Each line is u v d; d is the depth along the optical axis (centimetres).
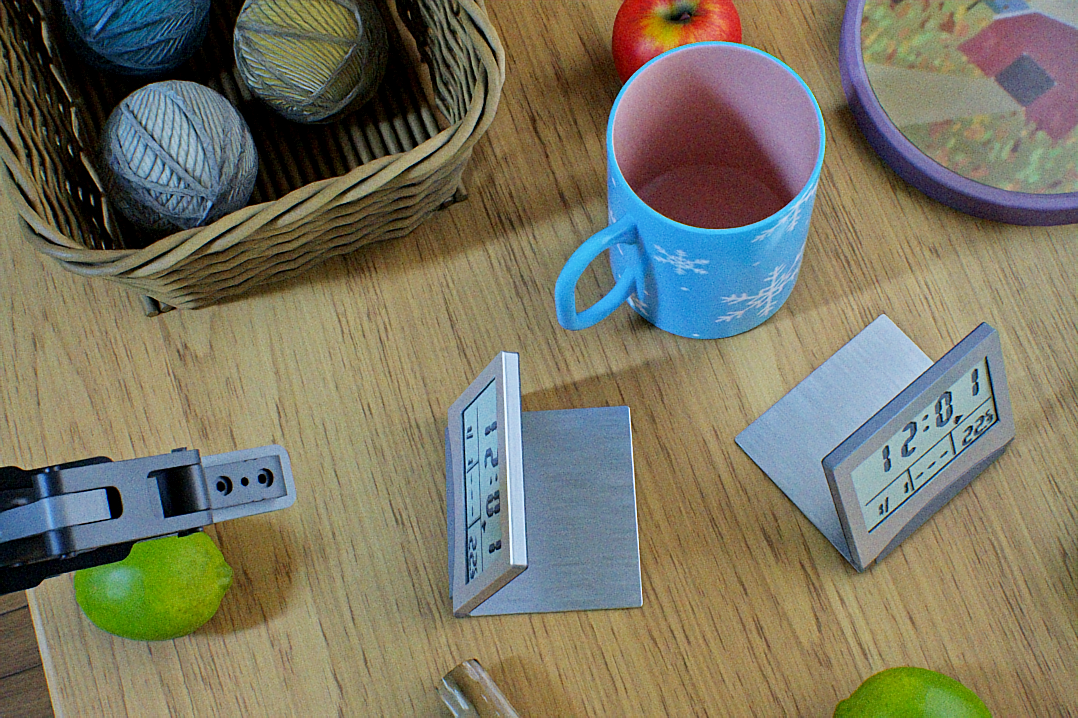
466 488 84.6
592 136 94.1
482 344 90.1
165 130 86.2
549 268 91.5
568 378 89.3
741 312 86.9
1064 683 82.8
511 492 78.6
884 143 91.7
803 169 85.4
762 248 80.7
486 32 84.2
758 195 91.6
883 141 91.7
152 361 90.6
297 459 88.3
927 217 91.6
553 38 96.3
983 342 80.2
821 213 91.9
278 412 89.3
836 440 87.4
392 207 87.1
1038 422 87.4
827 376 88.6
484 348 90.0
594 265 91.4
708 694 83.3
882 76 92.7
